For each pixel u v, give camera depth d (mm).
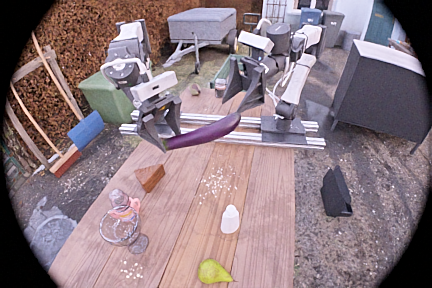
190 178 727
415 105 1508
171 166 774
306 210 1403
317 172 1671
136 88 328
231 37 3732
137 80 410
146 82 345
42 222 1315
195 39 2979
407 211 1314
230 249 534
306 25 628
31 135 1704
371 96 1683
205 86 2977
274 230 572
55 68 1618
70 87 2100
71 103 1758
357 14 4226
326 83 3025
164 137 901
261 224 588
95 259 504
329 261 1121
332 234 1253
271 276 476
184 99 1180
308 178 1625
